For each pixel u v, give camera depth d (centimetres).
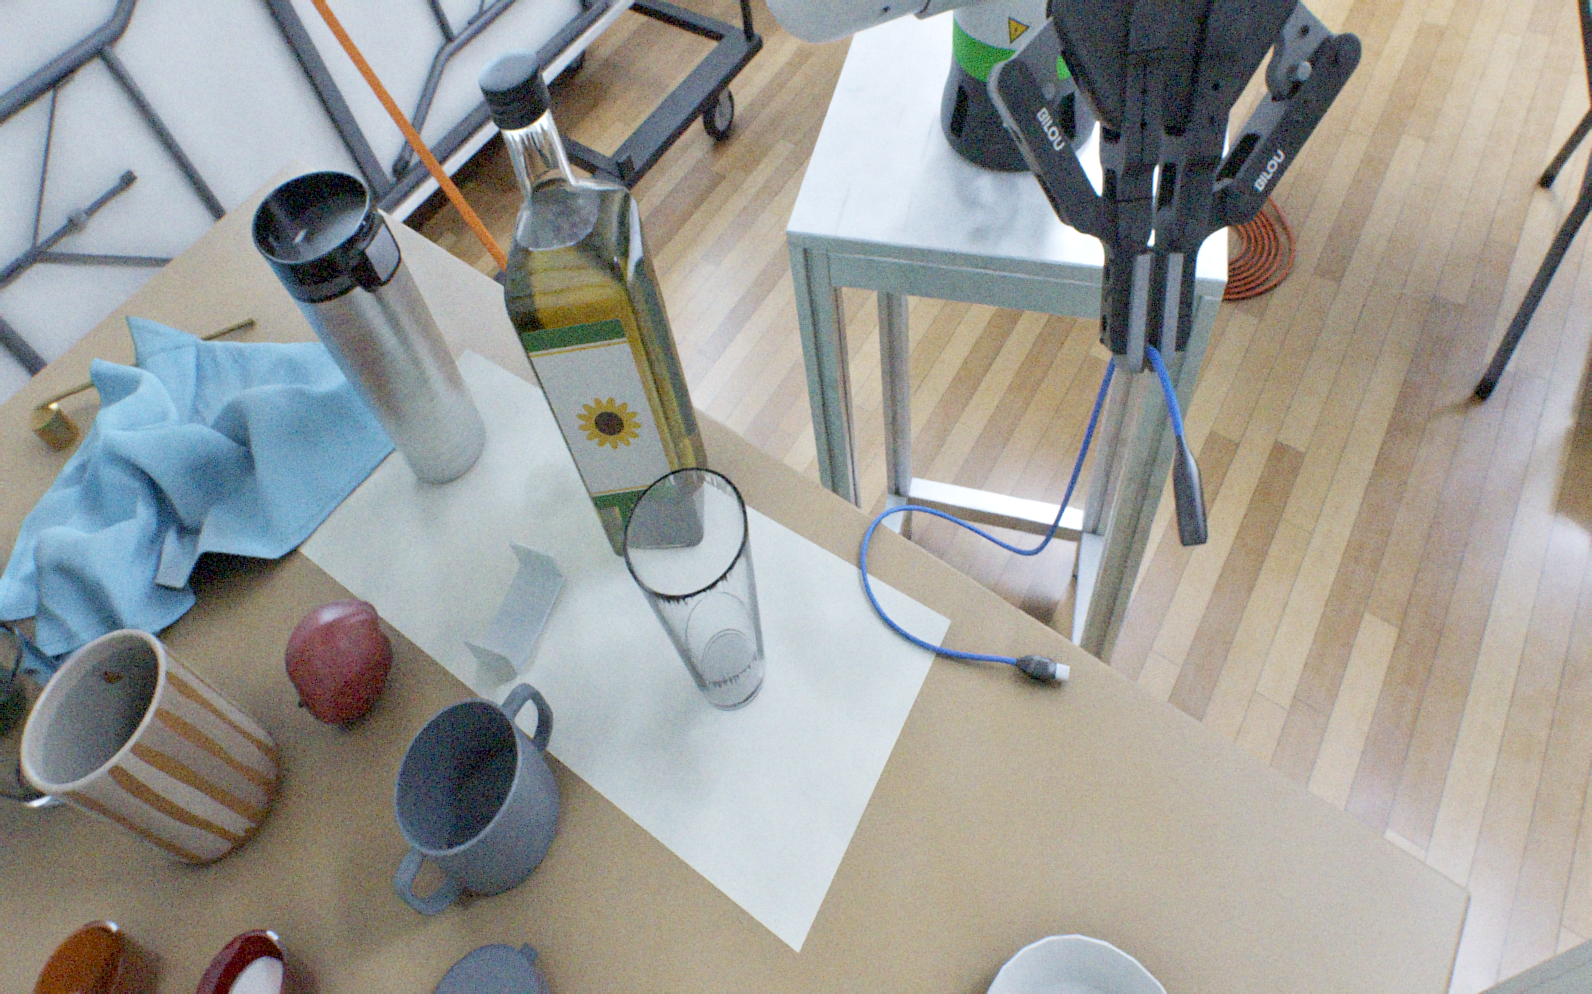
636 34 277.1
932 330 195.5
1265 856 48.4
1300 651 147.1
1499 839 128.7
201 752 52.4
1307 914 46.7
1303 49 29.5
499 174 249.7
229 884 56.4
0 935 56.9
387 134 206.8
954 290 80.0
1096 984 46.1
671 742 56.9
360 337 59.2
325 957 53.2
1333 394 171.7
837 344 90.4
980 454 176.7
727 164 236.6
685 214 228.6
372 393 62.8
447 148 216.2
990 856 50.5
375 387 62.3
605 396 52.3
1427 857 128.9
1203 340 75.0
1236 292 187.7
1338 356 176.1
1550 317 173.4
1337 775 136.4
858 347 196.2
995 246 76.1
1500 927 123.2
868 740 55.0
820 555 62.4
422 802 53.1
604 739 57.7
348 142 198.6
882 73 91.4
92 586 65.7
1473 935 123.2
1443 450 162.1
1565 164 193.0
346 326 58.3
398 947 52.8
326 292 56.3
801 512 64.5
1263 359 178.4
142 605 67.3
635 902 52.1
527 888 53.5
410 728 60.2
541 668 61.0
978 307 197.0
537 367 50.4
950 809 52.2
